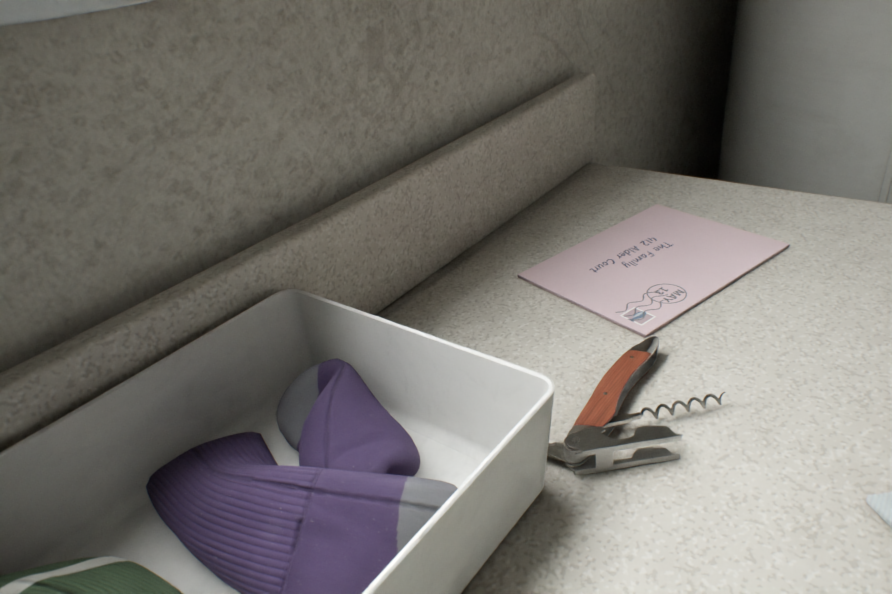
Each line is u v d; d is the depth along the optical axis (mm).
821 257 570
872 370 448
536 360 486
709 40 1068
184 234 436
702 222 634
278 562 322
